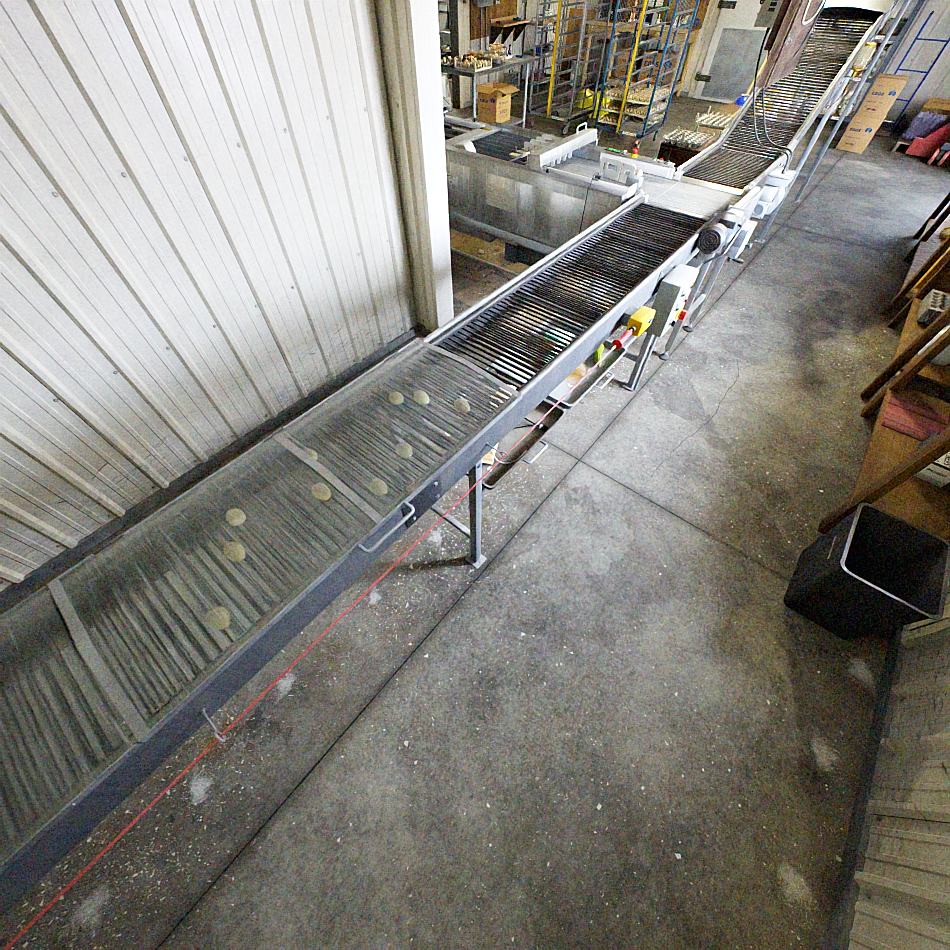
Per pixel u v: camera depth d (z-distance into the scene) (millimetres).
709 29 6573
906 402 2274
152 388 1882
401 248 2568
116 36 1279
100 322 1614
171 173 1548
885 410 2242
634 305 1769
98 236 1470
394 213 2398
